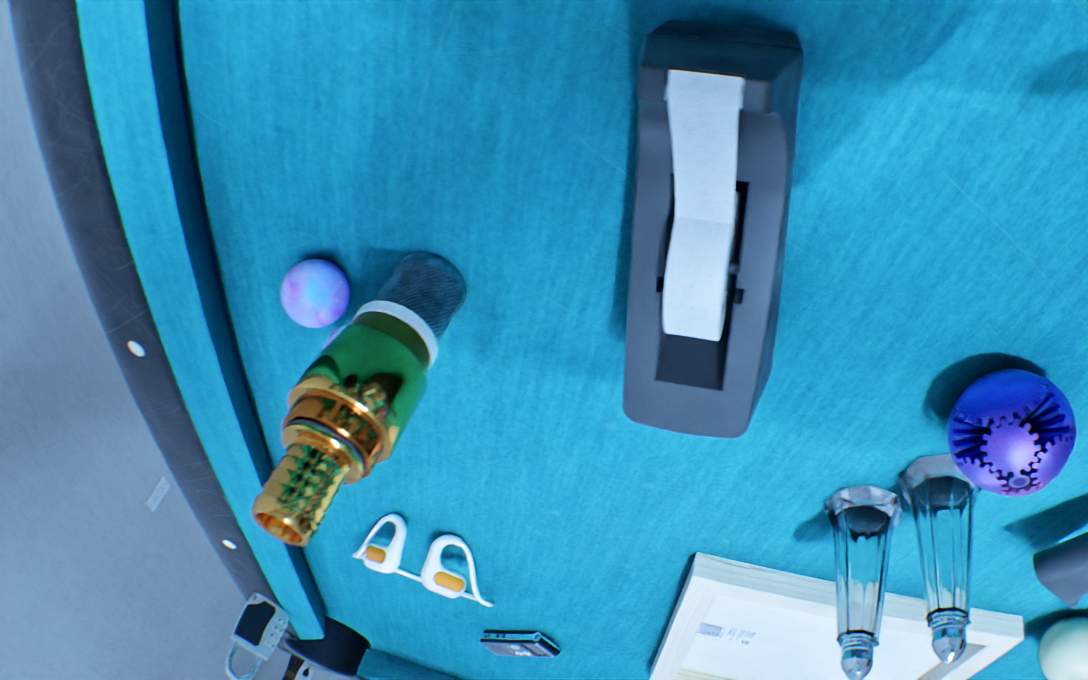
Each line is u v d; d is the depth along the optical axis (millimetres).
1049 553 354
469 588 607
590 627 614
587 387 372
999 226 259
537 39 240
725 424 275
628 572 518
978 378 304
